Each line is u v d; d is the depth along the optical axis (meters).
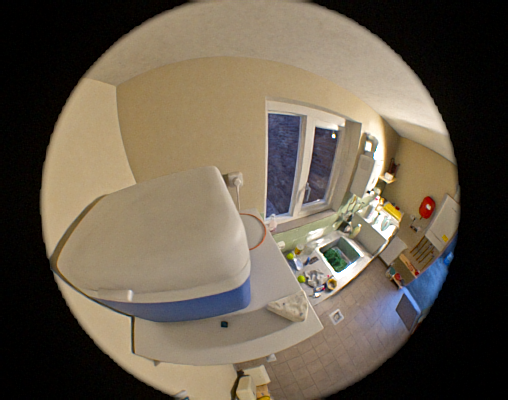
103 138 0.203
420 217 0.716
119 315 0.129
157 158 0.434
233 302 0.178
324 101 0.475
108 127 0.215
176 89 0.304
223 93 0.374
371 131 0.673
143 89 0.242
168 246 0.082
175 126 0.391
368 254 0.959
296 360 0.613
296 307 0.219
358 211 1.220
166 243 0.085
